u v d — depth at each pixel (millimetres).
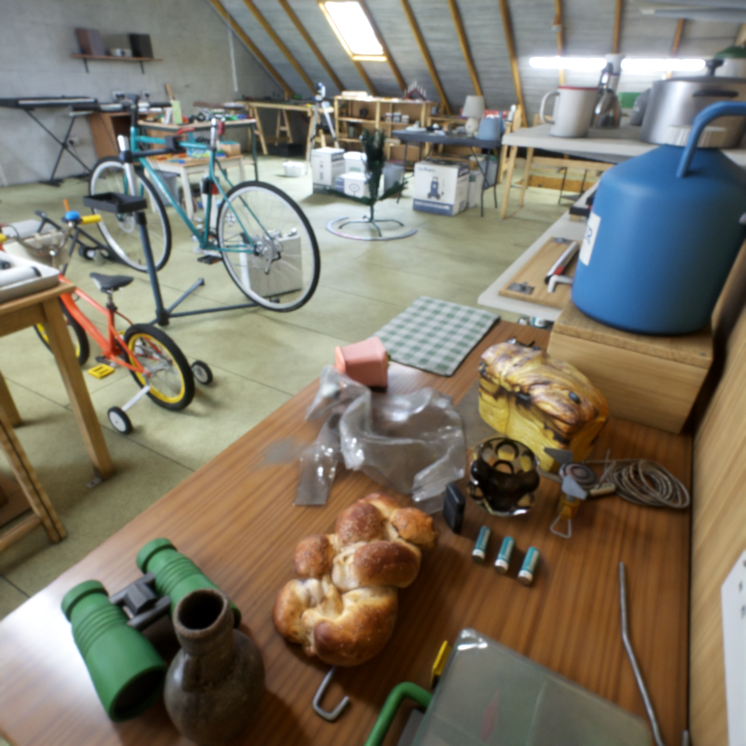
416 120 7470
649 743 456
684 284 766
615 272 803
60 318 1502
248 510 672
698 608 548
